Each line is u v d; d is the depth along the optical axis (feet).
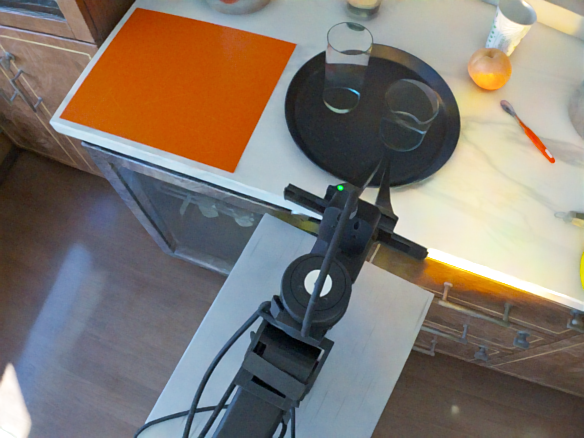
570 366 3.504
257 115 2.542
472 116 2.563
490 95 2.624
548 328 2.867
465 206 2.355
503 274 2.226
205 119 2.532
